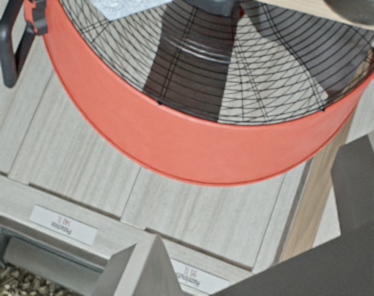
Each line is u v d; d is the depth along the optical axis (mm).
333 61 1441
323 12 553
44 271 1883
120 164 1889
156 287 109
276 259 1701
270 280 50
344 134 1702
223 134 1276
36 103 2017
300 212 1671
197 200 1803
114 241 1819
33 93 2030
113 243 1818
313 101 1800
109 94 1306
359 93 1349
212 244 1758
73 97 1450
